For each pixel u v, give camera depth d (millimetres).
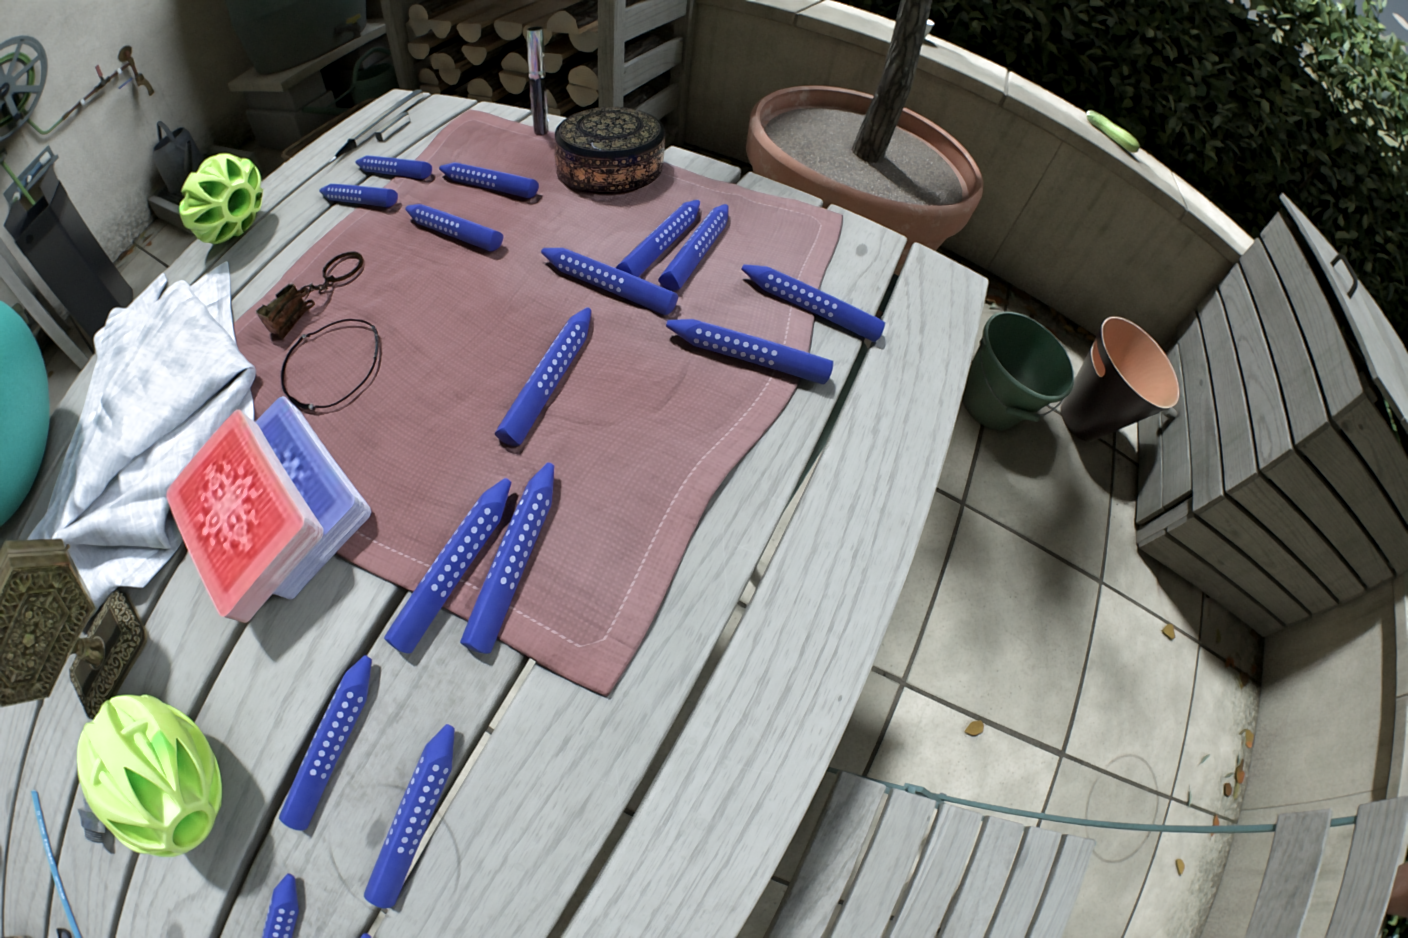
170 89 1092
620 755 207
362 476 247
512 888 178
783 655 231
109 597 188
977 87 999
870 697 913
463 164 338
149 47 869
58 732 154
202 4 948
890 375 302
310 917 155
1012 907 378
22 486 185
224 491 201
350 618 219
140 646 188
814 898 387
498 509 235
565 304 300
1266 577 857
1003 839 412
